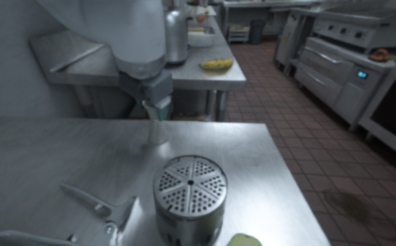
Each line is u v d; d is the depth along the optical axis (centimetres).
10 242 27.7
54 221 29.6
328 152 178.2
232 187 34.3
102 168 37.6
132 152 41.3
